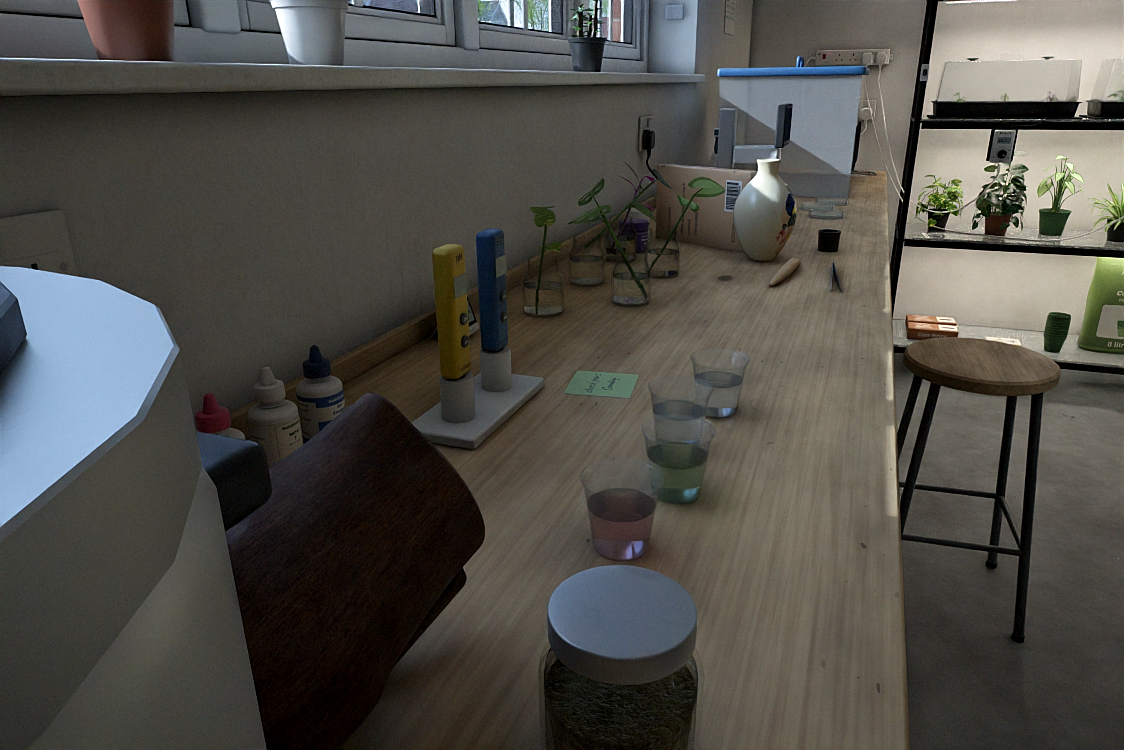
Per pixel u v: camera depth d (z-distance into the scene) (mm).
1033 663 1753
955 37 3306
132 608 123
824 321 1139
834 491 669
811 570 562
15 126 569
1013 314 3584
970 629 1863
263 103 796
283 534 351
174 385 153
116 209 654
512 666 473
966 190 3483
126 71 614
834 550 585
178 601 140
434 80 1038
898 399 3204
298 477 373
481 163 1255
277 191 829
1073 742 1544
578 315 1183
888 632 498
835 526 617
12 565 96
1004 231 3186
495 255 810
